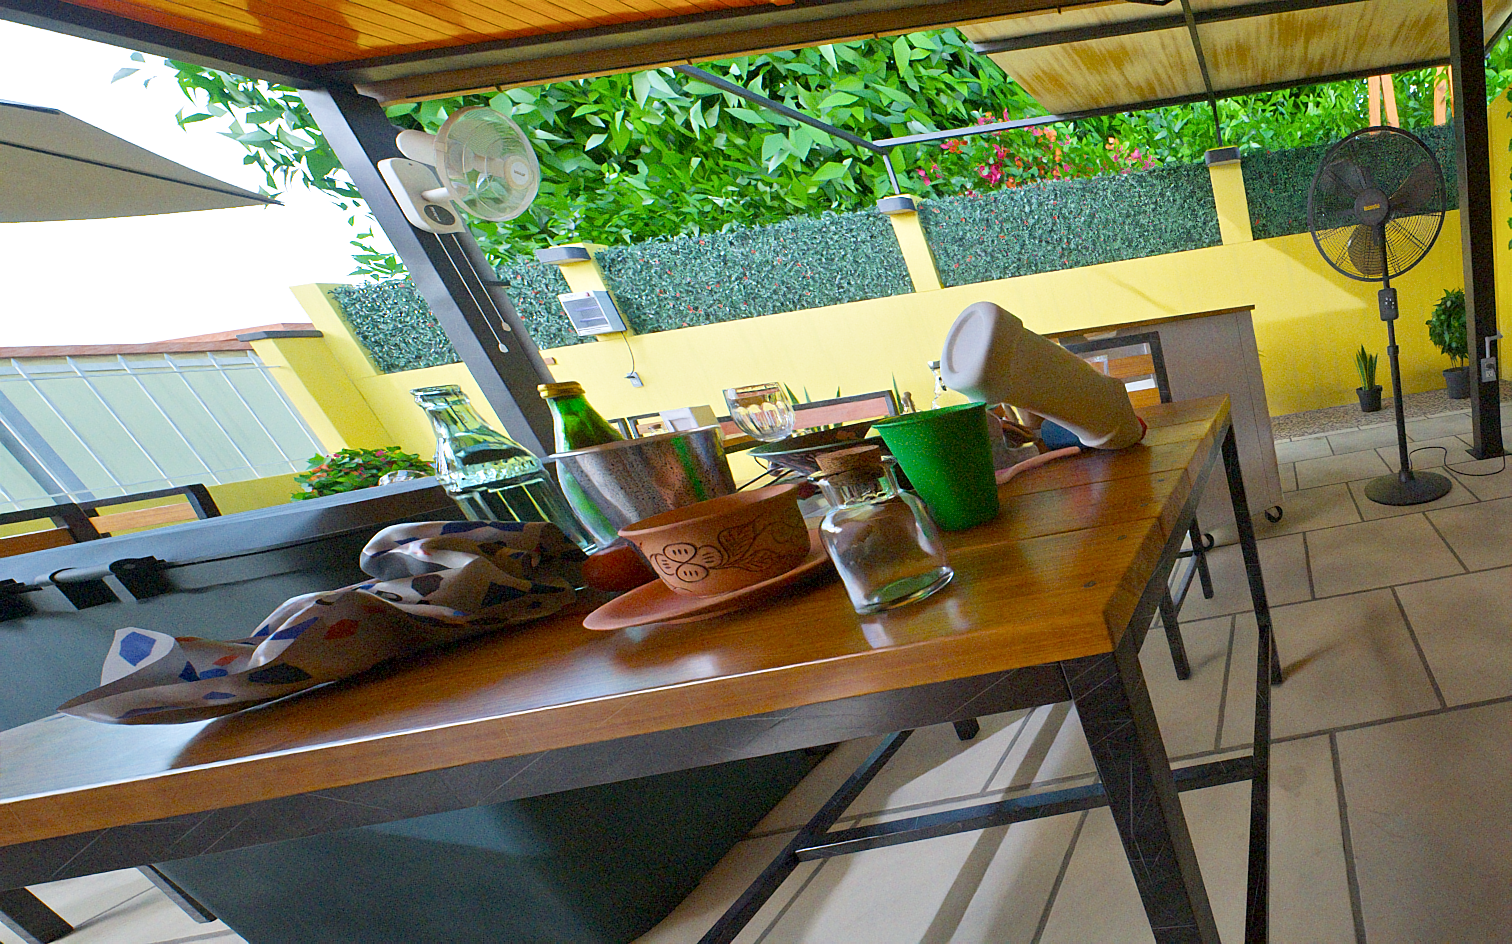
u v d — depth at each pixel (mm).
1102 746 300
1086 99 3533
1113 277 4013
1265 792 746
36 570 616
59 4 1430
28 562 627
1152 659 1368
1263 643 1088
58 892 1155
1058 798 791
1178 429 738
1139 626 332
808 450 510
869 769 915
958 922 797
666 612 313
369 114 1907
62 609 581
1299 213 4007
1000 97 4444
